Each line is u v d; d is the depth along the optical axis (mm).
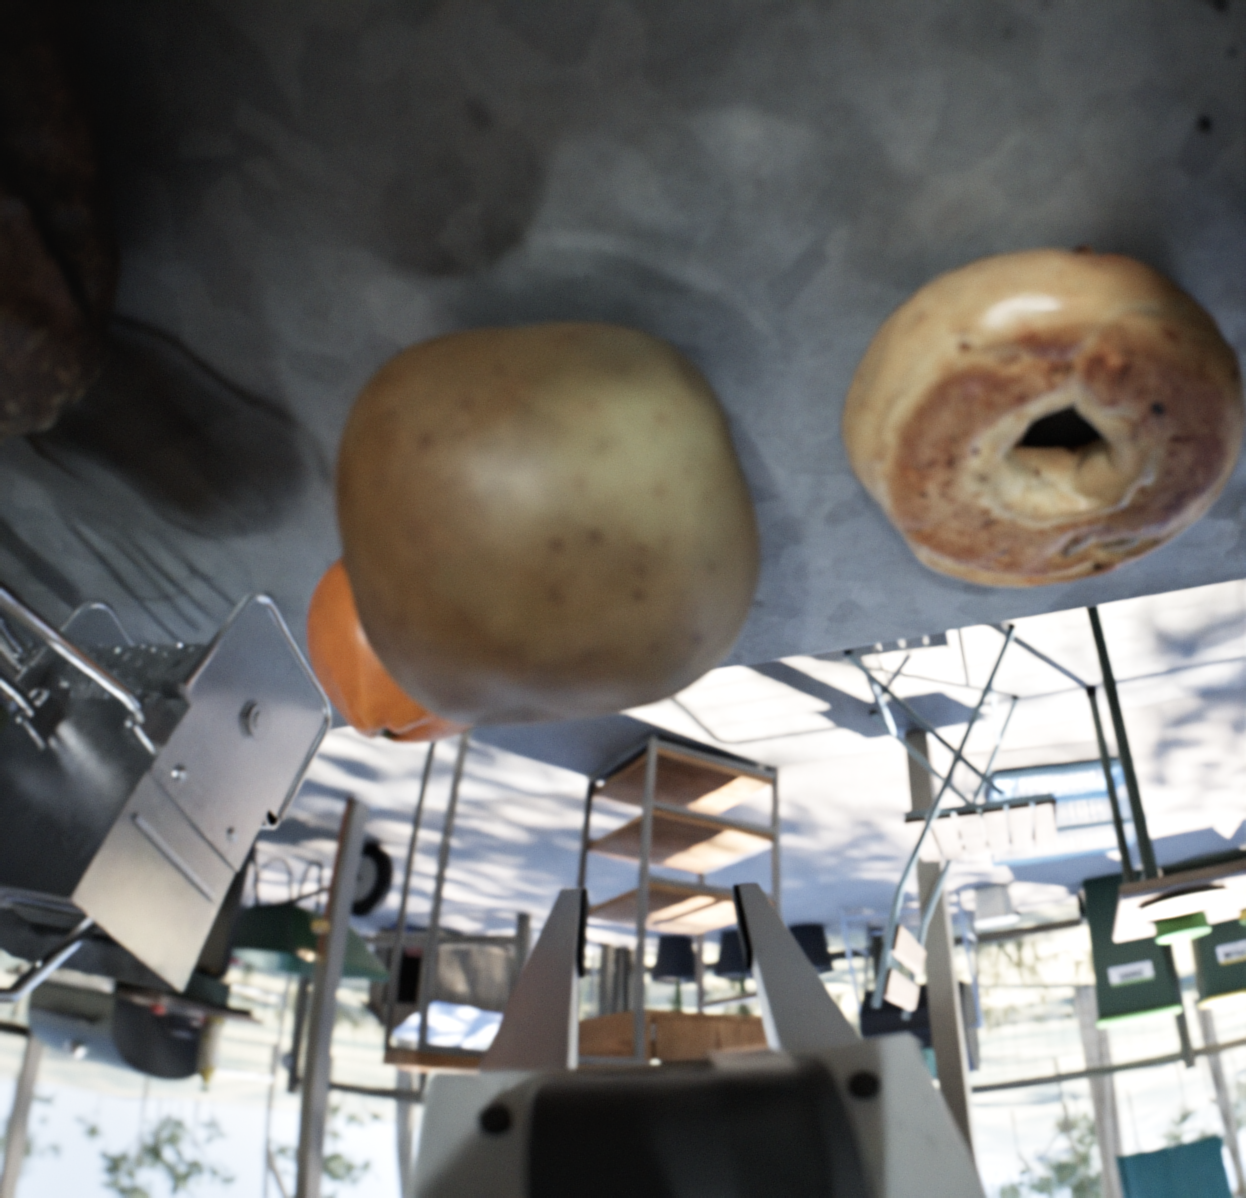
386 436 97
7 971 1477
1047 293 129
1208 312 164
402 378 101
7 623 133
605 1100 93
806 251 139
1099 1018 3945
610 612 114
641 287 138
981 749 2582
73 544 149
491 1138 96
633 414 110
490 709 125
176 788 141
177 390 124
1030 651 2078
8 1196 1369
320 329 126
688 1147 88
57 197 69
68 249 75
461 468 96
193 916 139
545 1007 154
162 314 110
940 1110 126
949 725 2390
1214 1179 2350
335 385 138
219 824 156
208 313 114
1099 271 132
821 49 108
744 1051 126
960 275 133
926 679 2127
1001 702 2307
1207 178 137
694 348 152
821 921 4566
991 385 138
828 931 4853
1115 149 130
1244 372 180
